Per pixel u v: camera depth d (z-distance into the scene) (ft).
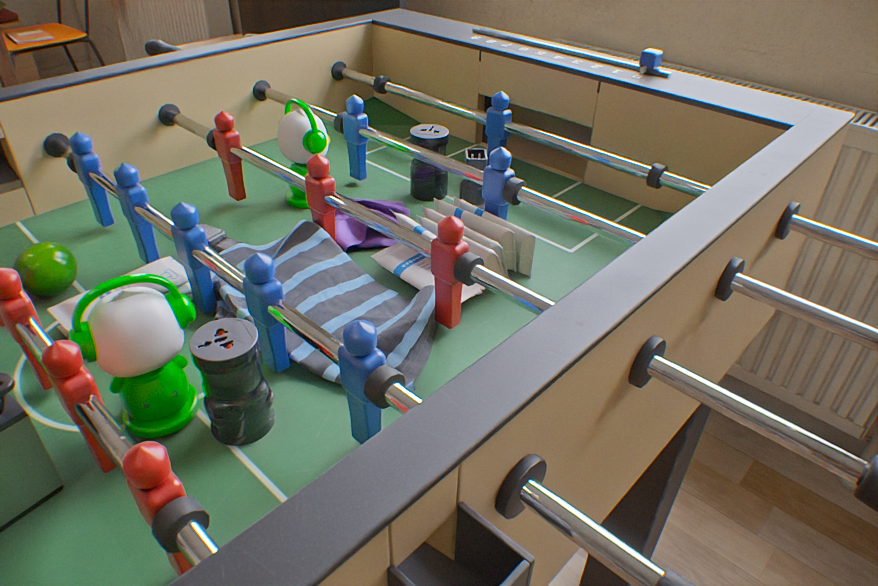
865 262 3.587
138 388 1.518
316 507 0.853
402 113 3.501
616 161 2.383
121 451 1.186
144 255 2.167
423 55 3.216
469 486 1.017
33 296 2.071
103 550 1.319
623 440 1.669
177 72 2.723
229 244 2.233
